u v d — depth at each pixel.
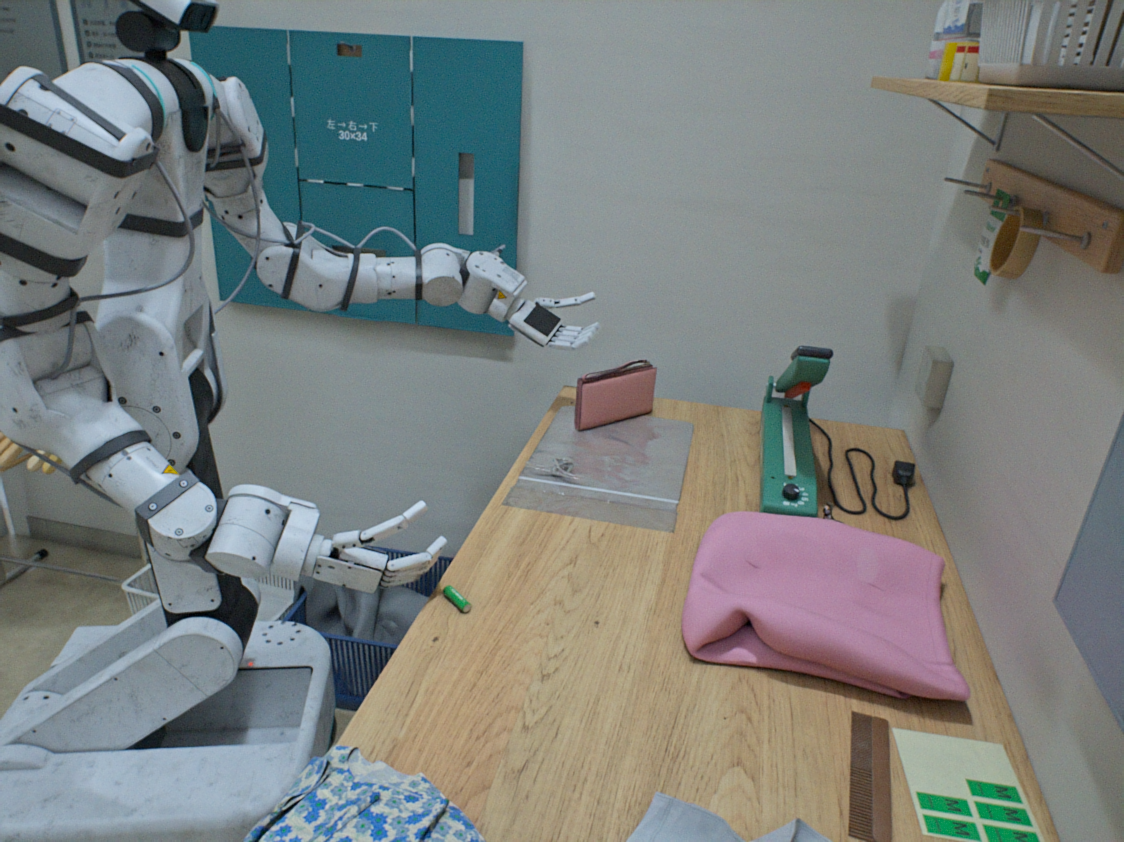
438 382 2.101
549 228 1.879
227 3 1.849
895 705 0.951
